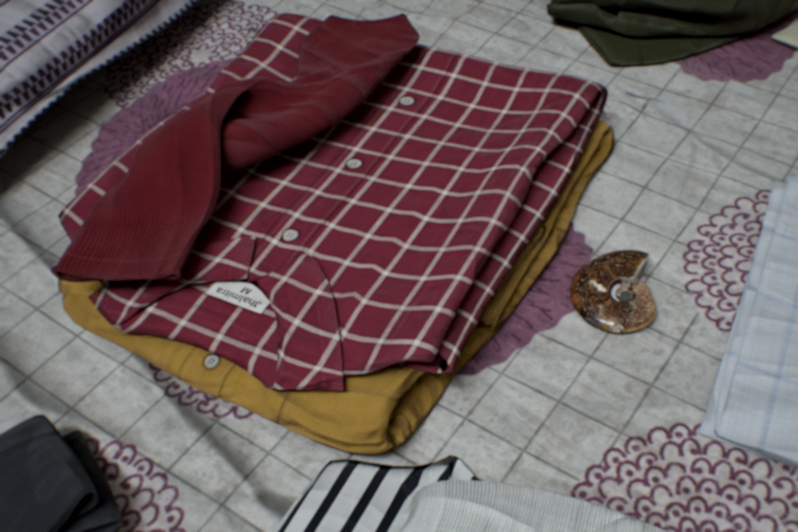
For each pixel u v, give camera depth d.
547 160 0.501
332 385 0.399
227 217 0.479
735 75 0.609
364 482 0.391
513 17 0.670
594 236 0.509
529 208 0.474
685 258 0.494
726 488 0.398
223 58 0.647
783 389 0.421
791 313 0.452
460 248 0.435
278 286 0.439
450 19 0.669
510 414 0.429
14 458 0.382
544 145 0.485
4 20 0.545
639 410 0.428
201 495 0.405
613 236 0.508
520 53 0.639
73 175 0.564
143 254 0.438
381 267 0.444
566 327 0.465
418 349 0.393
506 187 0.458
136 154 0.462
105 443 0.426
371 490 0.388
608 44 0.628
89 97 0.621
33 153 0.581
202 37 0.668
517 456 0.413
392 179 0.492
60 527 0.375
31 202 0.547
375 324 0.415
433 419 0.429
